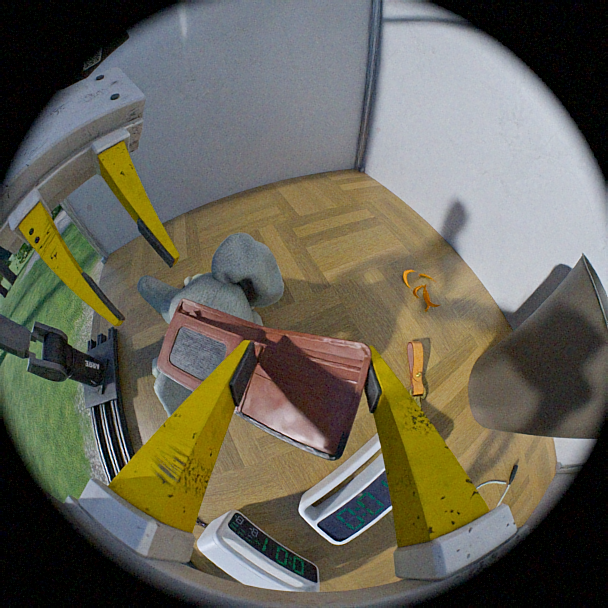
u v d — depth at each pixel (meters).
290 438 0.079
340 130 0.519
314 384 0.088
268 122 0.422
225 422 0.063
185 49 0.135
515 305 0.316
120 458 0.194
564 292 0.105
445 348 0.326
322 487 0.189
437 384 0.293
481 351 0.316
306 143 0.528
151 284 0.188
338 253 0.439
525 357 0.157
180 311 0.125
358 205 0.539
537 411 0.107
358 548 0.144
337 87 0.372
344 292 0.388
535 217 0.197
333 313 0.366
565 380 0.074
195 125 0.339
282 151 0.524
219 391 0.063
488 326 0.344
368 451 0.210
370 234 0.474
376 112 0.441
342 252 0.441
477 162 0.272
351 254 0.438
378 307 0.372
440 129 0.305
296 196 0.559
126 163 0.063
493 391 0.207
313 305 0.374
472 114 0.201
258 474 0.227
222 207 0.542
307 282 0.400
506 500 0.117
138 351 0.319
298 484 0.220
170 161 0.386
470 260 0.423
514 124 0.127
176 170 0.418
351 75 0.337
